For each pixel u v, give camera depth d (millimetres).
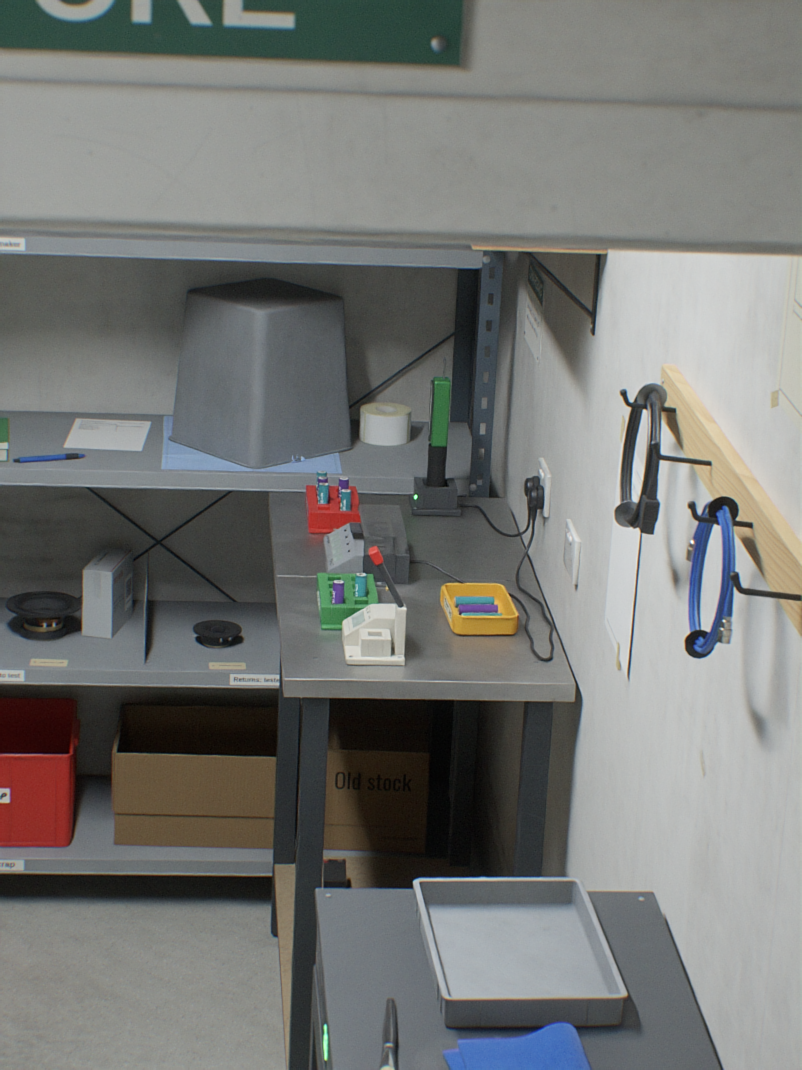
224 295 4862
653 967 3012
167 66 1020
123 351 5140
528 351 4624
